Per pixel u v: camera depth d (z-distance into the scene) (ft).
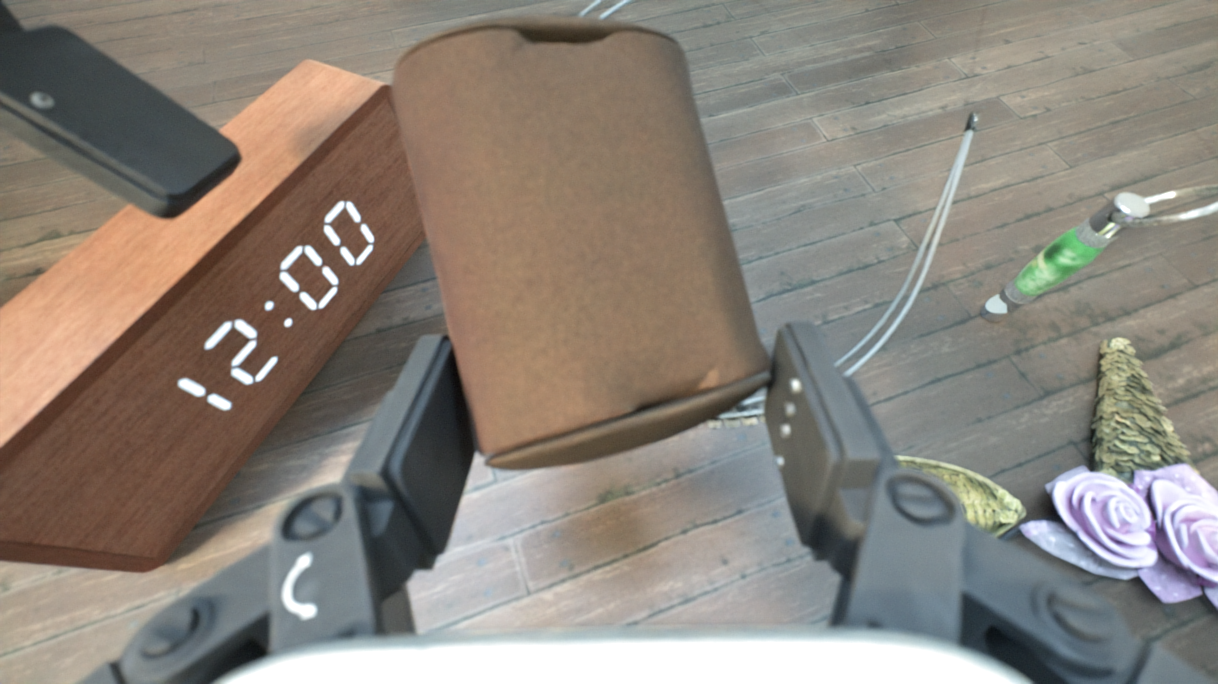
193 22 1.170
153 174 0.360
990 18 1.208
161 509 0.600
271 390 0.687
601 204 0.329
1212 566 0.576
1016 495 0.680
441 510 0.341
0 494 0.453
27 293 0.514
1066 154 0.991
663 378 0.324
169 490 0.601
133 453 0.546
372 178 0.718
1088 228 0.629
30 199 0.911
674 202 0.349
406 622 0.291
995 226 0.903
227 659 0.247
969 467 0.697
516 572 0.629
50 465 0.479
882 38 1.168
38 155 0.963
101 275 0.525
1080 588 0.235
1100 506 0.617
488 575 0.627
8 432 0.446
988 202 0.930
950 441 0.714
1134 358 0.751
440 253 0.338
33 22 1.161
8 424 0.449
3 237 0.870
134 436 0.541
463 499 0.670
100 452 0.515
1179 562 0.594
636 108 0.353
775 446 0.391
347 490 0.277
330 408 0.729
